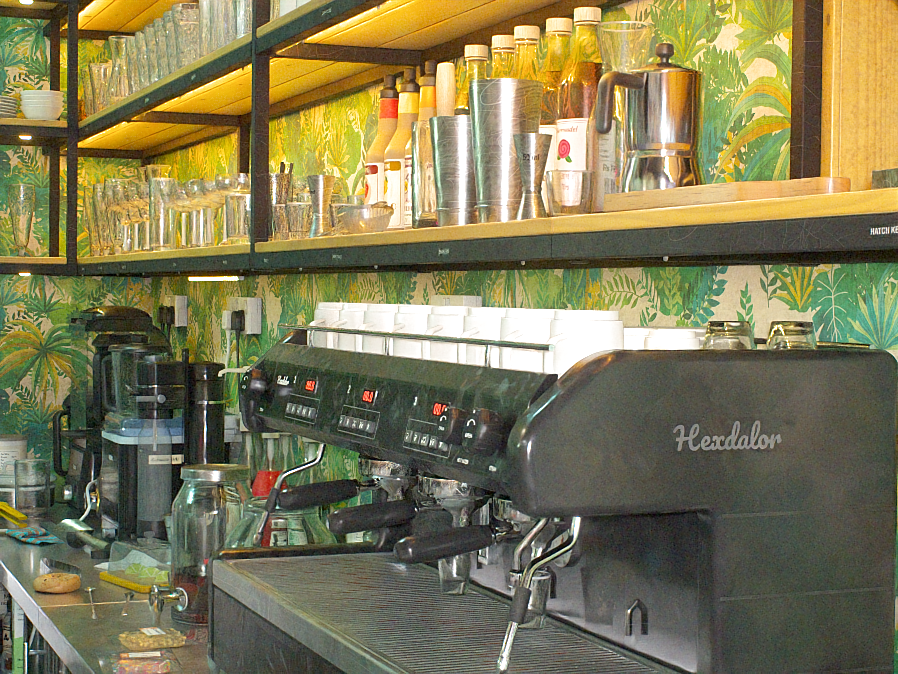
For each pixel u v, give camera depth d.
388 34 2.746
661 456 1.562
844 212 1.273
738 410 1.591
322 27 2.516
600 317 1.623
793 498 1.617
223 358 4.339
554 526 1.787
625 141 1.883
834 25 1.833
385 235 2.220
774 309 1.960
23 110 4.451
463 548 1.770
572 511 1.533
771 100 1.966
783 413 1.610
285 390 2.269
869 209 1.243
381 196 2.832
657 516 1.751
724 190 1.458
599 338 1.618
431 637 1.876
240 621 2.243
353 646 1.806
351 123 3.385
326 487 2.179
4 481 4.550
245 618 2.219
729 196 1.451
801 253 1.844
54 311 5.052
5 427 5.009
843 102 1.840
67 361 5.070
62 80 5.041
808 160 1.846
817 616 1.631
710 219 1.453
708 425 1.580
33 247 5.024
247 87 3.486
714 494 1.584
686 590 1.696
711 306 2.091
